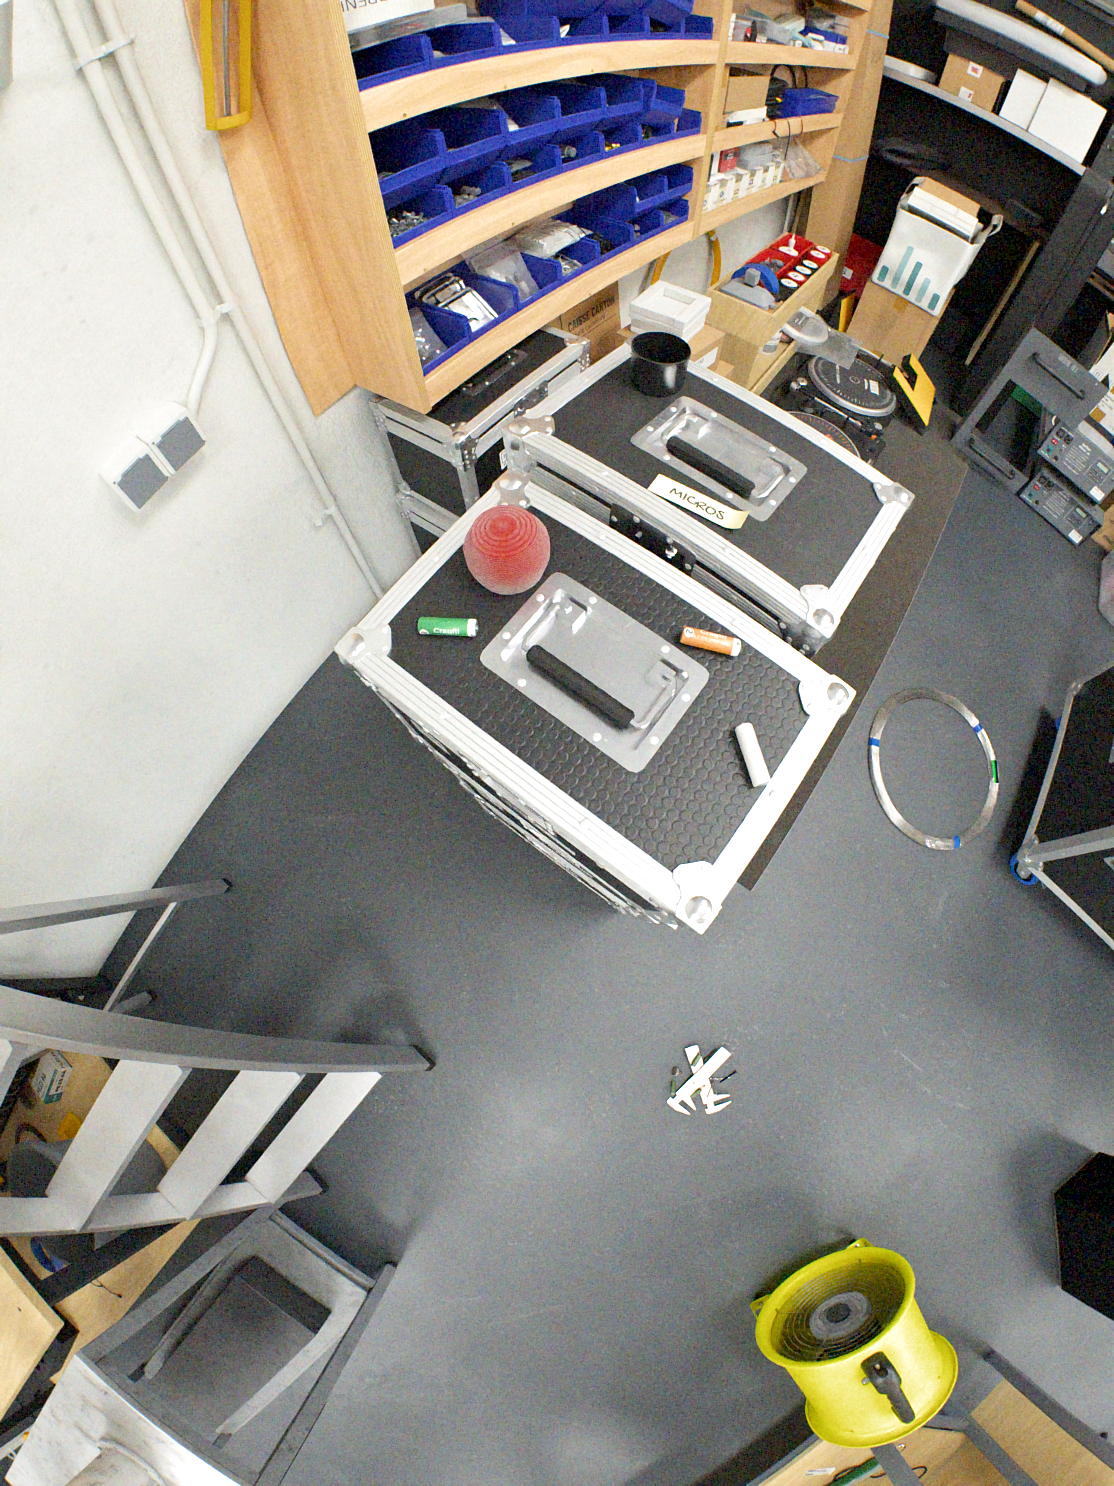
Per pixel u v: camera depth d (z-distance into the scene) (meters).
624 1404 0.823
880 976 1.159
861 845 1.248
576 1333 0.909
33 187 0.232
